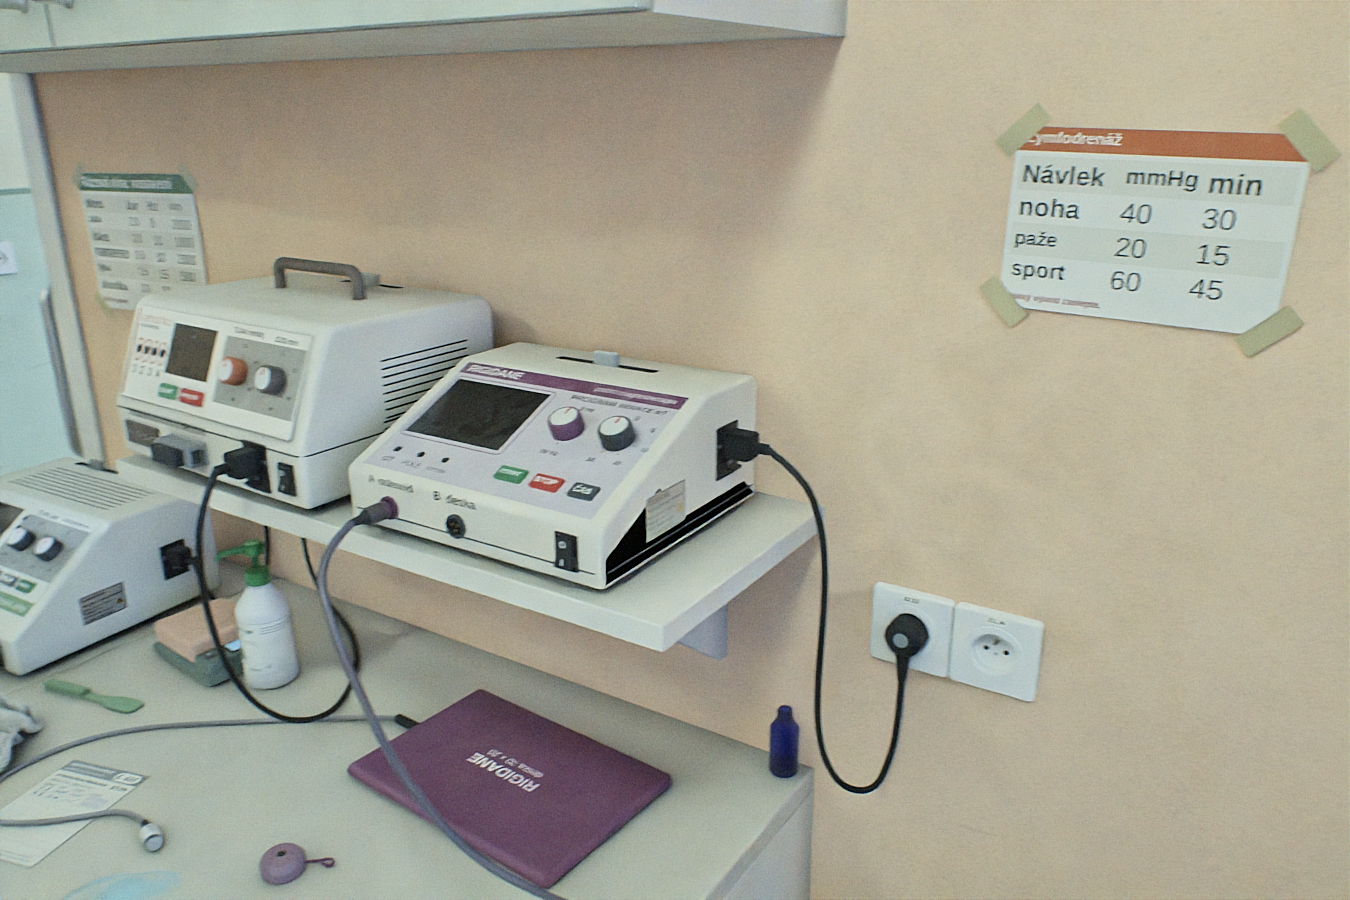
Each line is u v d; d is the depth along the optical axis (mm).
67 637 1349
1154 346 830
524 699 1267
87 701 1269
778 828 1072
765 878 1064
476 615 1376
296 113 1302
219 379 1027
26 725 1187
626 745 1174
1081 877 993
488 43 954
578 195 1099
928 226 903
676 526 919
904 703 1049
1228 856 910
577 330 1150
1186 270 799
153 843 1008
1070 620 930
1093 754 953
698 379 983
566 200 1109
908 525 992
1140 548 879
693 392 938
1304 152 737
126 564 1407
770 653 1125
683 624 825
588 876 974
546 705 1254
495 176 1154
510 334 1206
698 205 1023
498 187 1156
